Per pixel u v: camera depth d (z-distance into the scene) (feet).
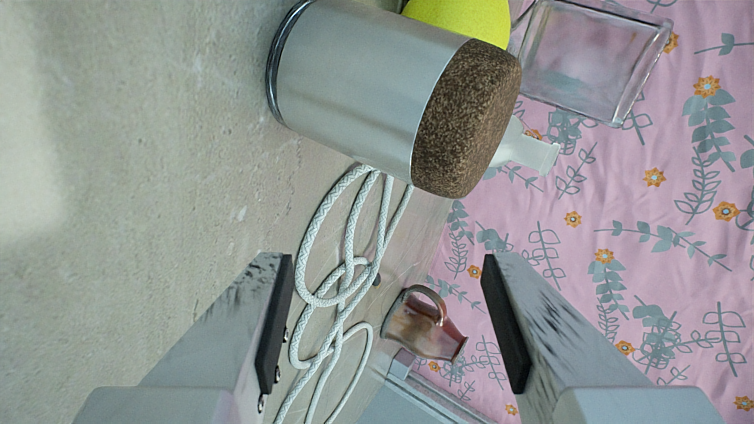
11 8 0.376
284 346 1.217
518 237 2.211
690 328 1.953
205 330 0.263
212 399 0.206
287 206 0.912
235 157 0.709
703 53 1.580
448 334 2.080
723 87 1.587
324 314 1.381
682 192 1.776
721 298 1.845
